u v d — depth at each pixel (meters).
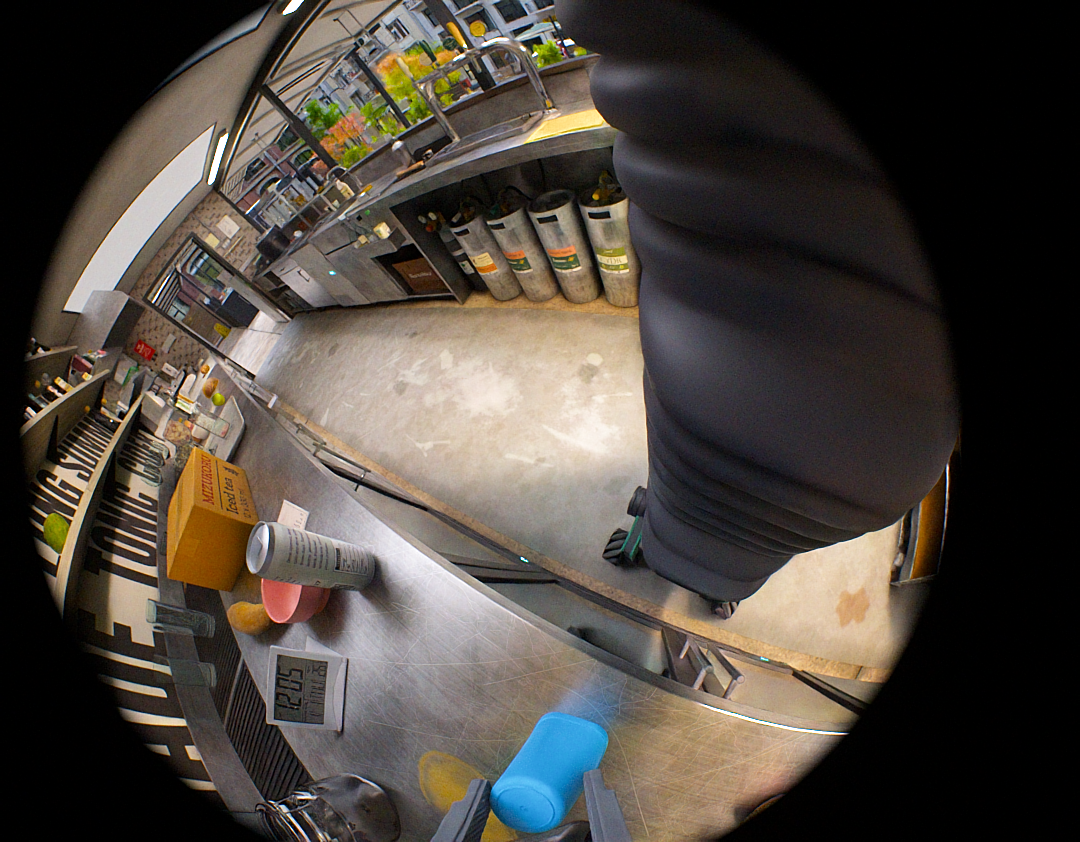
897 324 0.070
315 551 0.275
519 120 0.995
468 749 0.203
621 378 1.298
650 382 0.215
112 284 1.500
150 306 2.441
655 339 0.202
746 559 0.327
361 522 0.389
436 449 1.599
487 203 1.815
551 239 1.284
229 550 0.462
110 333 1.919
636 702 0.175
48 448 0.394
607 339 1.419
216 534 0.436
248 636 0.401
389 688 0.265
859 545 0.557
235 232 3.080
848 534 0.143
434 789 0.186
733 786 0.091
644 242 0.178
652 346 0.205
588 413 1.301
